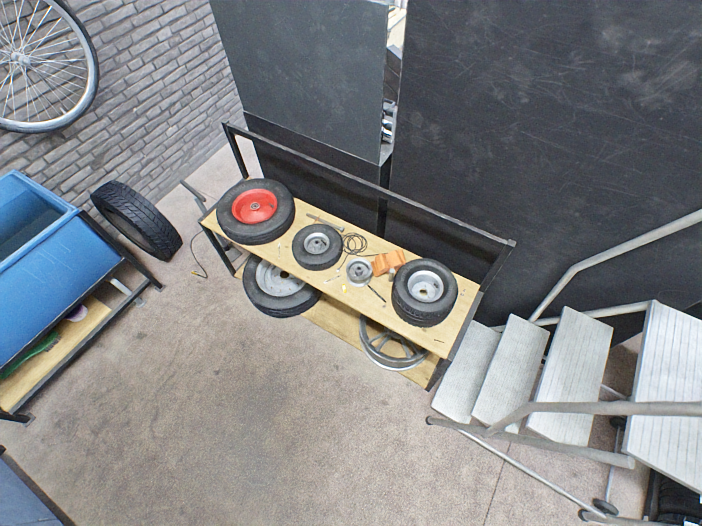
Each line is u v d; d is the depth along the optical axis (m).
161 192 2.757
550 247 1.367
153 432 1.888
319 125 1.548
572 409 0.896
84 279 1.844
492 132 1.137
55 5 1.670
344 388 1.996
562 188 1.154
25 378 1.897
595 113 0.940
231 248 2.510
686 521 1.357
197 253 2.506
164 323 2.223
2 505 1.447
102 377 2.049
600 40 0.821
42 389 1.909
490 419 1.453
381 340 2.094
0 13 1.592
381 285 1.649
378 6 1.033
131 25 2.069
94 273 1.878
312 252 1.673
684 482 0.923
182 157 2.786
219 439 1.866
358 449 1.831
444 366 1.544
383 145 1.610
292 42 1.293
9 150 1.832
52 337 1.964
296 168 1.894
